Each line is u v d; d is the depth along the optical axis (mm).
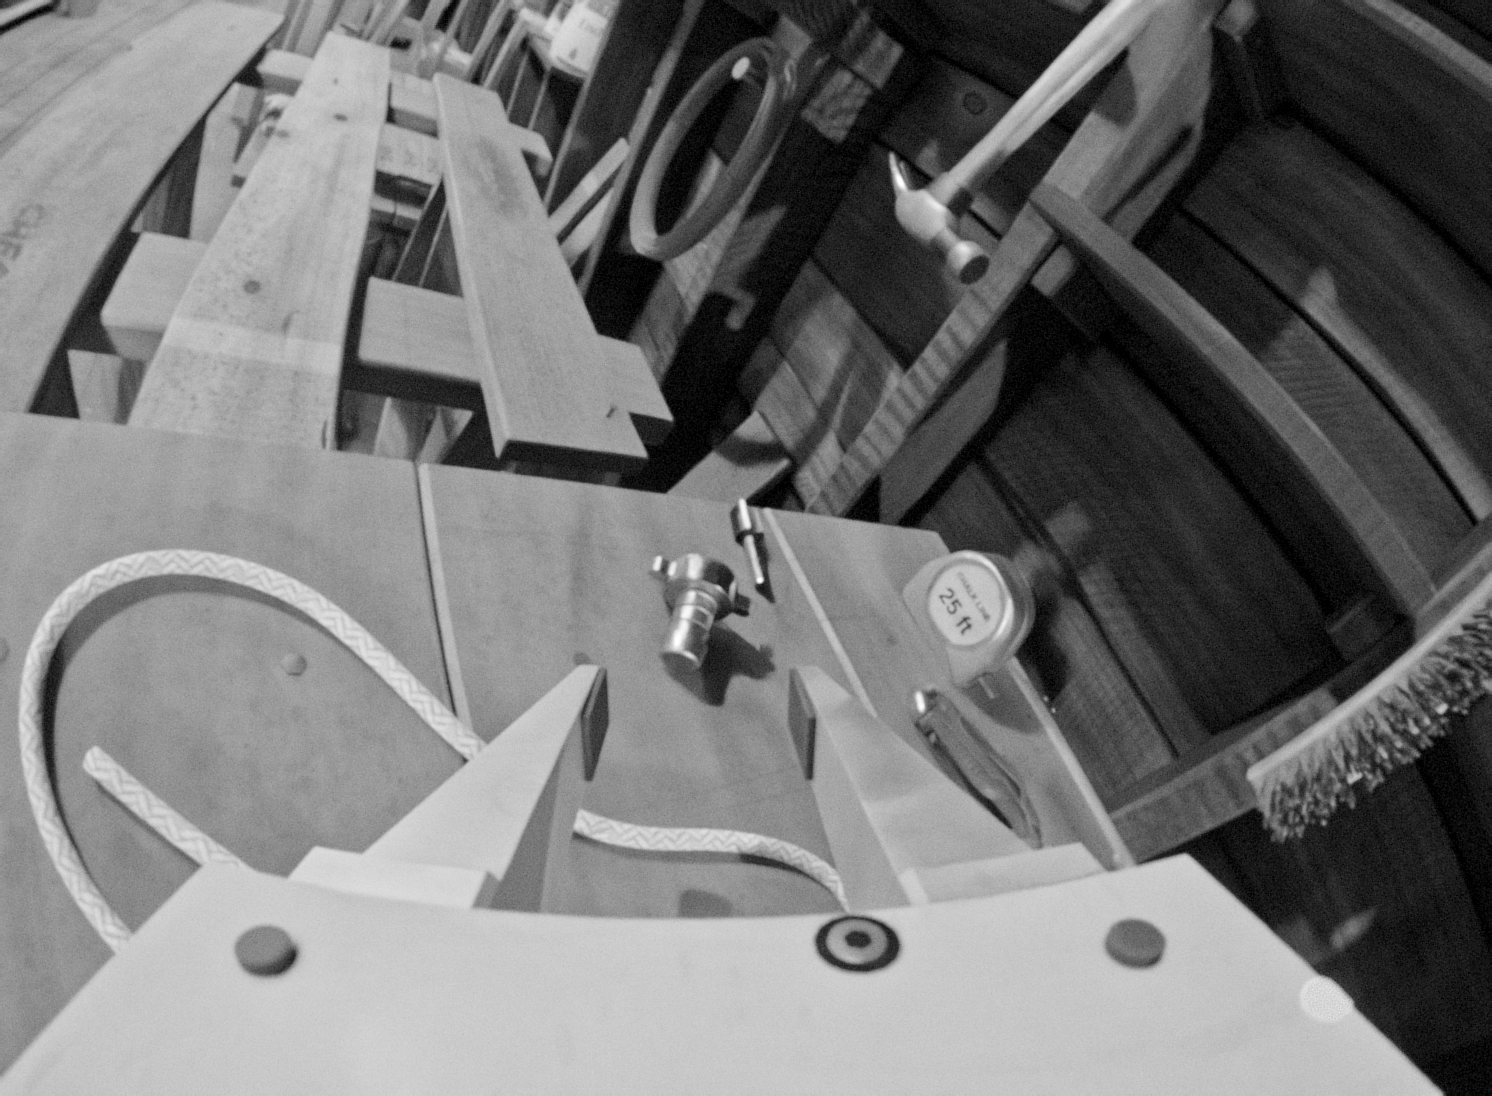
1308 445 258
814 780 144
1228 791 341
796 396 919
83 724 117
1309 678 356
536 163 1045
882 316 777
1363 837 333
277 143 551
